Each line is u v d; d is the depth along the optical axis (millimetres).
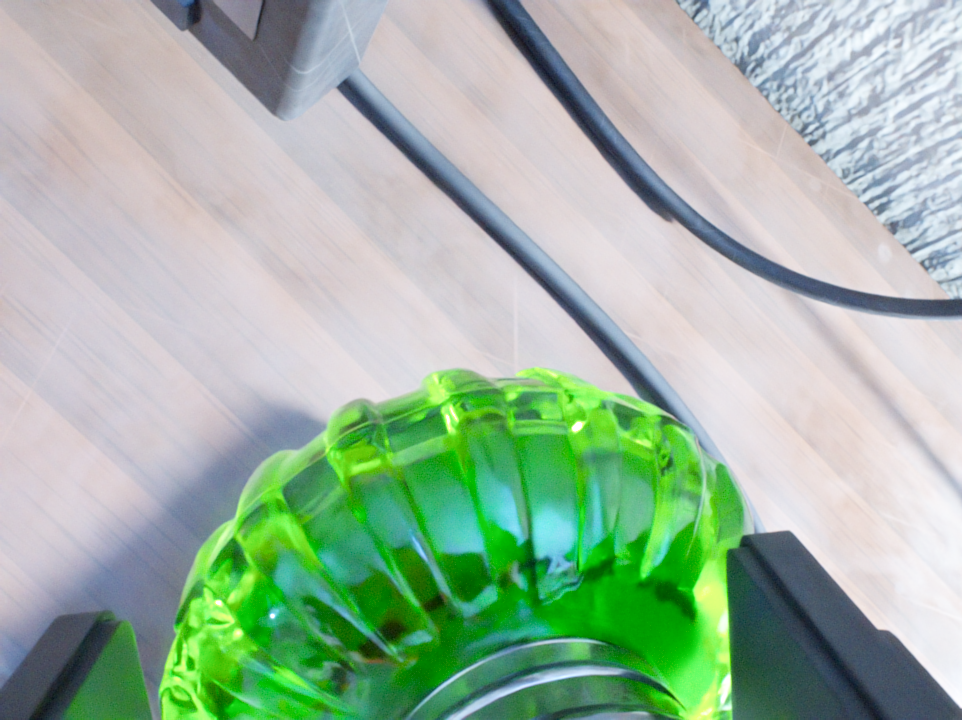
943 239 316
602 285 266
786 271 268
